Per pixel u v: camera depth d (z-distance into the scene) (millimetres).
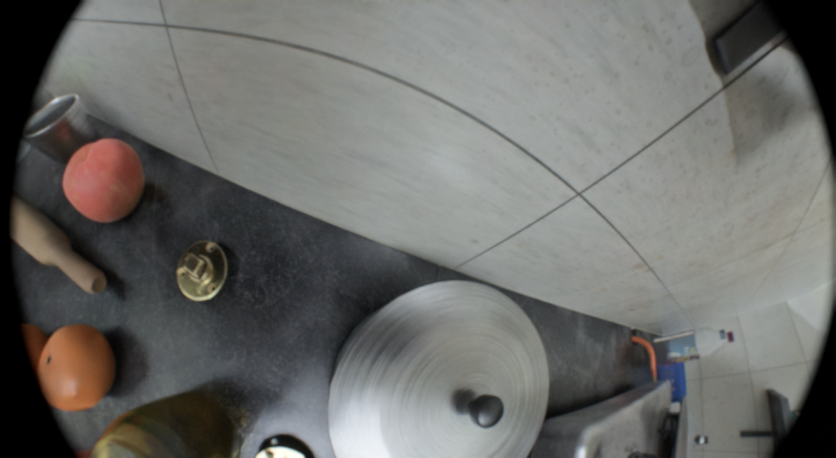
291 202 194
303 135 121
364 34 67
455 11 55
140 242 102
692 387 341
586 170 102
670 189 87
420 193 152
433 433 102
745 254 91
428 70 79
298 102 99
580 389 250
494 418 101
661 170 81
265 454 85
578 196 120
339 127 113
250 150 137
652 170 84
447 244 206
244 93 92
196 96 88
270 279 161
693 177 72
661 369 421
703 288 177
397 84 87
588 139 87
